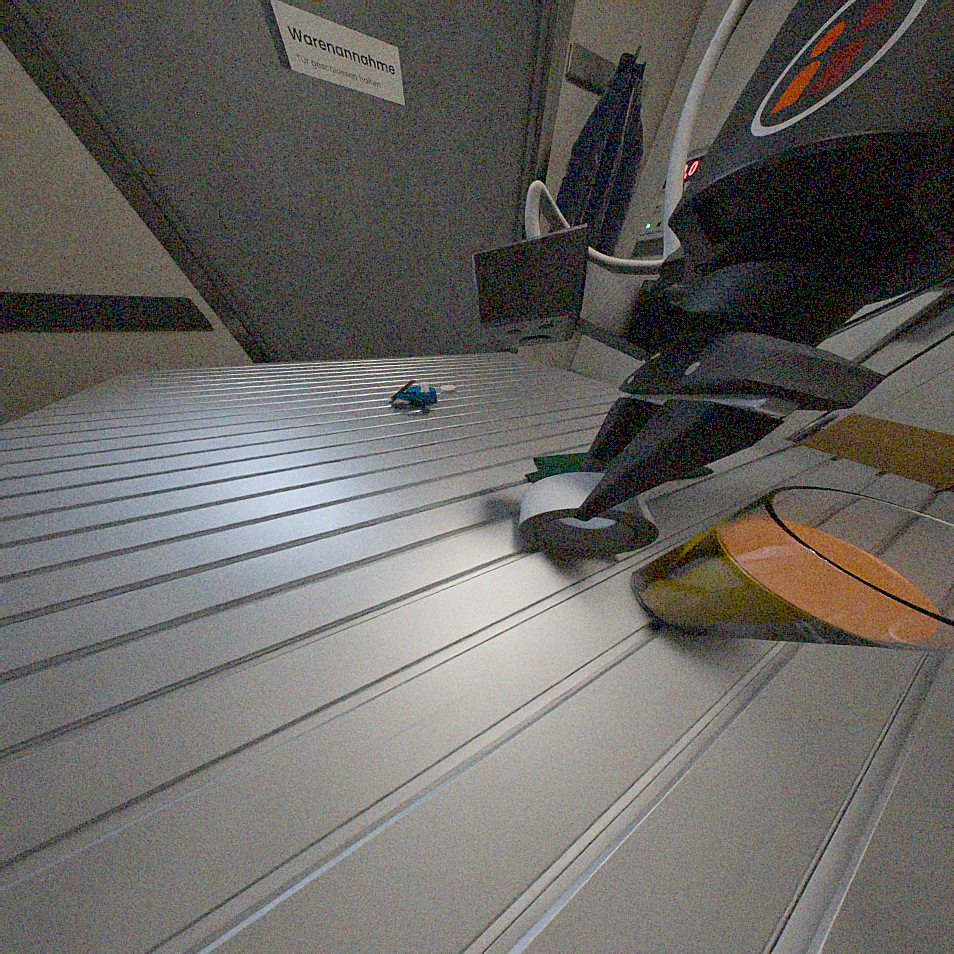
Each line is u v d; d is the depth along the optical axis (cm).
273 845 10.5
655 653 16.7
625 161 96.8
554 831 11.0
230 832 10.7
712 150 7.2
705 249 9.3
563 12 73.3
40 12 53.0
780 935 9.8
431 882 9.9
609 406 56.7
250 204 81.8
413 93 77.5
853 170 5.8
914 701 15.5
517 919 9.8
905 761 13.1
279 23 62.6
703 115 90.0
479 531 24.9
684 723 14.0
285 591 20.3
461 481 31.6
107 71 59.5
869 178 5.7
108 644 16.5
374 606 18.6
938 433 72.7
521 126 91.2
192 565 20.8
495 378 73.0
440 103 80.8
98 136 61.9
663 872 10.3
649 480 11.2
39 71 54.4
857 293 7.9
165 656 15.6
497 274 9.6
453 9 69.7
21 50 52.4
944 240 6.6
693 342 10.7
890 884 10.2
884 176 5.6
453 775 12.2
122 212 71.2
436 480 32.6
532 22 75.9
